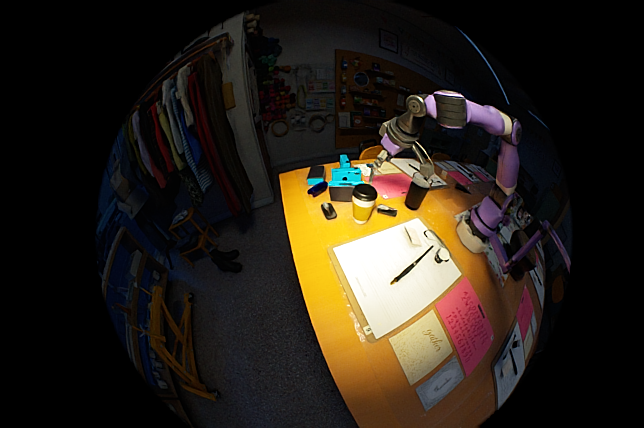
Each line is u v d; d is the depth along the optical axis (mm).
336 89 1571
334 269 324
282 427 291
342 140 2392
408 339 216
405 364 182
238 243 1283
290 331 824
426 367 168
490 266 296
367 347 216
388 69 1310
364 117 2113
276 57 850
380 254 341
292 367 658
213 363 540
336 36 698
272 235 1349
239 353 661
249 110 845
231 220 1497
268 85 1219
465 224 351
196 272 1035
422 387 138
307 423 353
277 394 503
